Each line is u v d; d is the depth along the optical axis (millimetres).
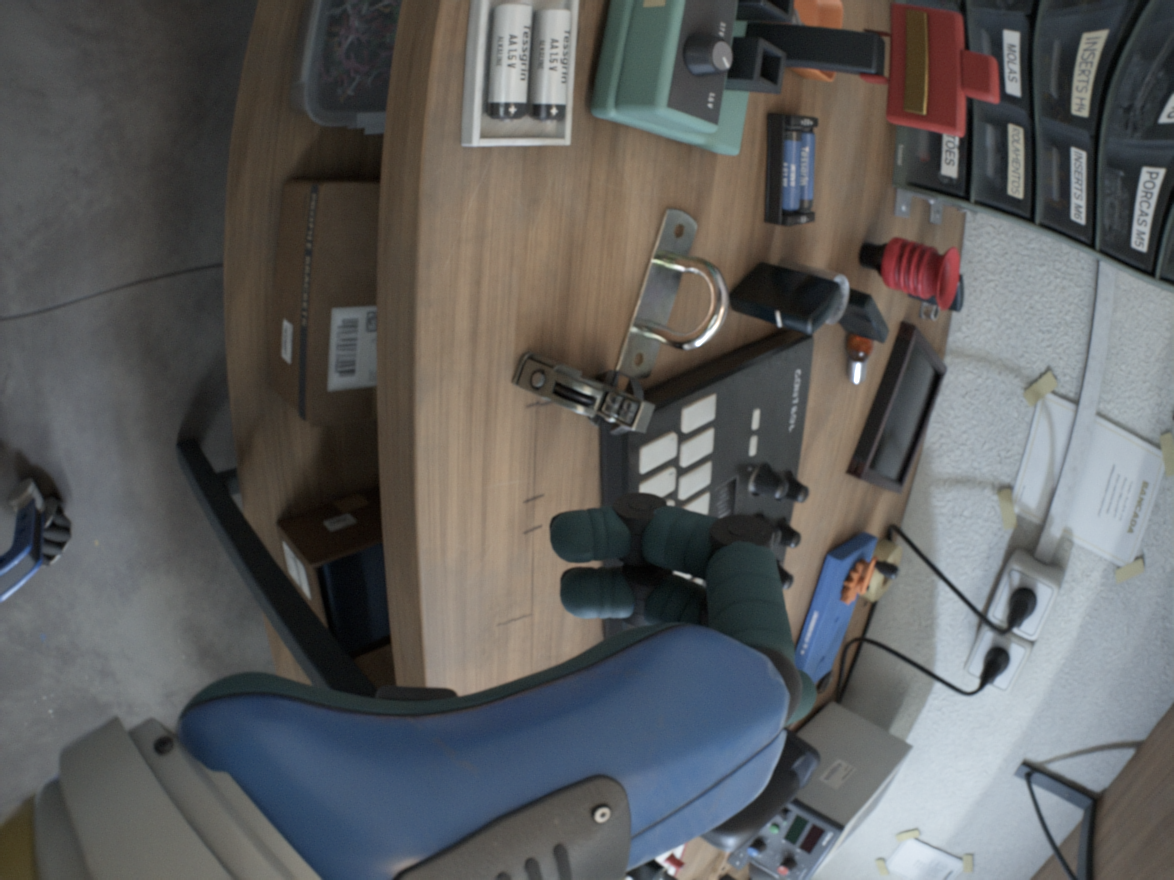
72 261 755
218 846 60
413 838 81
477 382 298
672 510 185
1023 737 712
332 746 83
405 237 260
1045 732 683
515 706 104
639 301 347
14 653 825
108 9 654
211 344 1013
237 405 895
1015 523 705
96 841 52
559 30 239
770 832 729
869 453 607
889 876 901
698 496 413
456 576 327
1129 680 578
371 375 861
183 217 893
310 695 91
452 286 272
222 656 1196
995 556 735
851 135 443
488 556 338
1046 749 679
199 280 958
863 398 594
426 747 92
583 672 111
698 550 174
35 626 844
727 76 282
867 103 447
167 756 68
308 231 764
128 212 808
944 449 766
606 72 269
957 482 761
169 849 54
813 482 574
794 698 126
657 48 250
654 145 319
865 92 440
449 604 330
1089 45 330
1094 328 571
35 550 670
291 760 78
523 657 384
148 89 734
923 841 847
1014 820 714
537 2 241
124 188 783
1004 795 732
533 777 94
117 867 51
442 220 257
